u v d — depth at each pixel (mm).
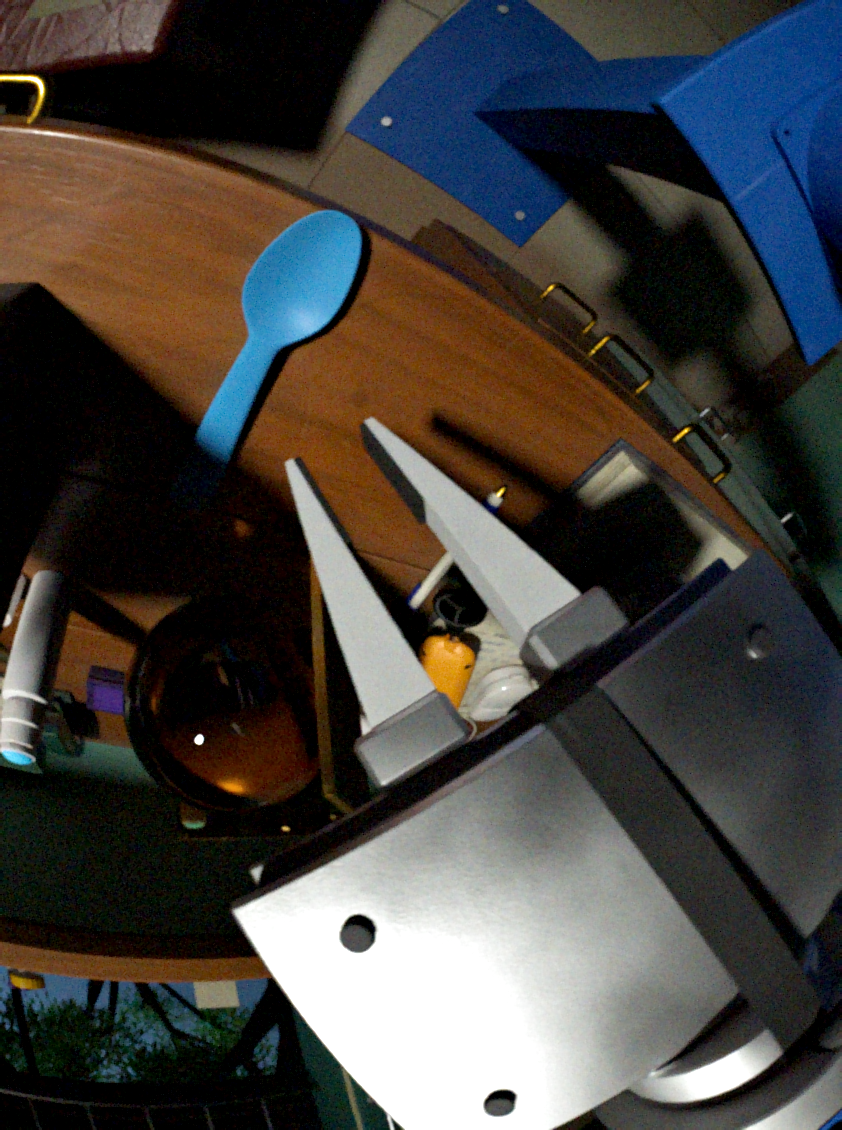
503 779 74
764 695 77
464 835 71
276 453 197
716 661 80
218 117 406
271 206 108
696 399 1110
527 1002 59
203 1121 1022
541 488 248
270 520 231
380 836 71
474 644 355
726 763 73
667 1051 52
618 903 65
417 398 187
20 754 164
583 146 342
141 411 159
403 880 68
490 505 242
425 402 190
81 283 105
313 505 111
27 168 59
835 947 59
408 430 201
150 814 475
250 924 65
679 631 83
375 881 68
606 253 748
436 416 197
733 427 1099
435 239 576
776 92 80
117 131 72
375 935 64
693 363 1005
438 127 500
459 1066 54
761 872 64
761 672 79
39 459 143
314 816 278
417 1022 58
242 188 99
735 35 259
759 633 80
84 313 115
